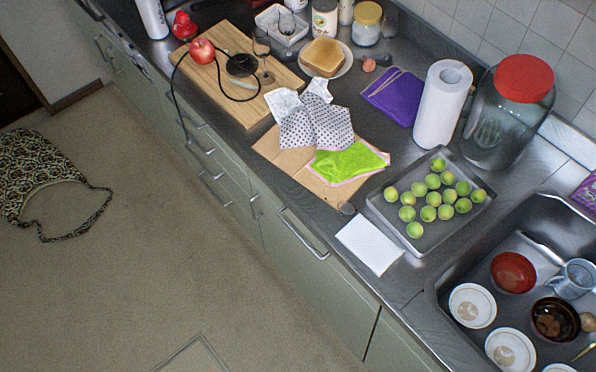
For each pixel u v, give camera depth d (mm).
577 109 1255
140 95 2153
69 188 2340
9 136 2441
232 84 1473
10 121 2532
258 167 1353
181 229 2222
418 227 1211
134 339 1994
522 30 1245
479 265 1393
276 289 2077
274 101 1431
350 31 1592
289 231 1539
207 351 1962
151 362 1949
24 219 2267
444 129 1287
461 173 1323
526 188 1302
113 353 1970
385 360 1542
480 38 1362
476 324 1297
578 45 1154
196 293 2078
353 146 1357
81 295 2088
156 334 2001
